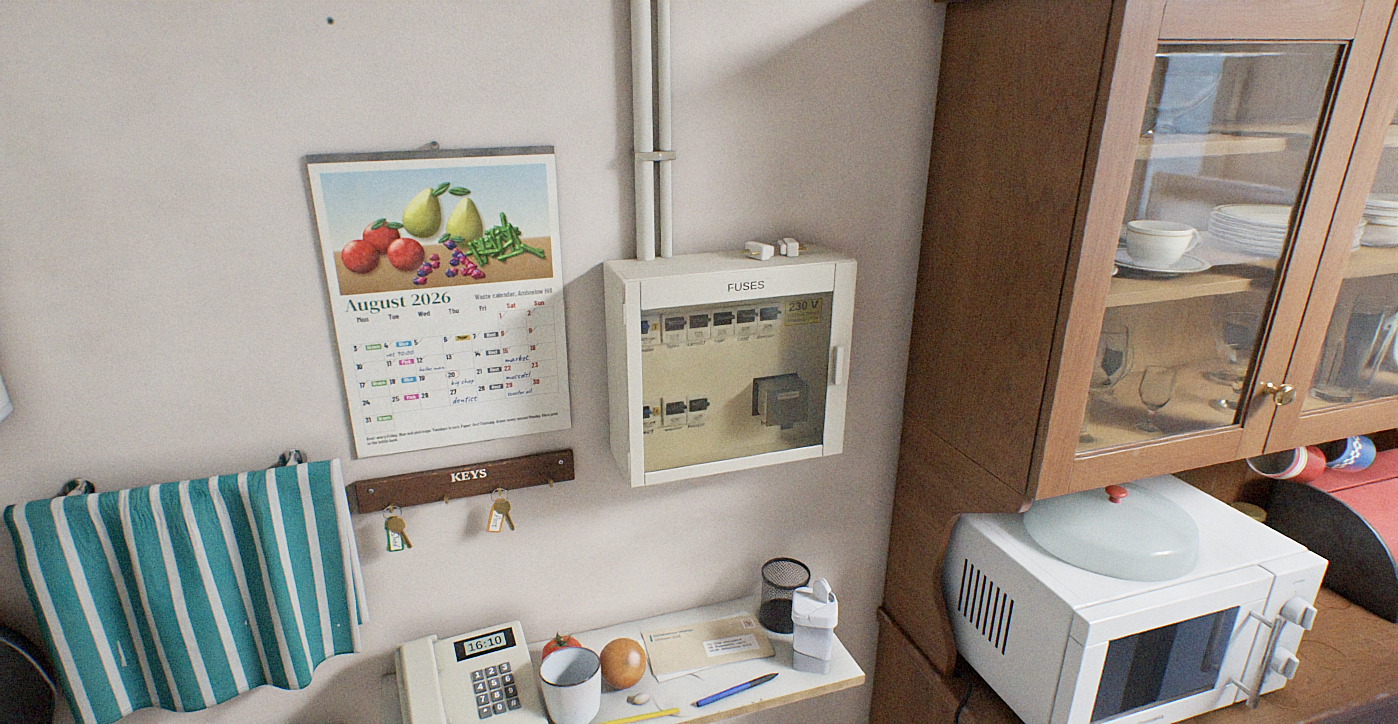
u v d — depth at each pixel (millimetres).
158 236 928
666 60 1020
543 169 1029
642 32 990
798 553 1403
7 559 1001
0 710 1035
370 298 1019
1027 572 1174
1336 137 1012
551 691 1087
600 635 1306
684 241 1132
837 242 1209
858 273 1240
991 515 1316
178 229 932
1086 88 910
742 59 1067
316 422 1060
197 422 1014
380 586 1174
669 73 1029
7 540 993
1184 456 1138
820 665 1214
